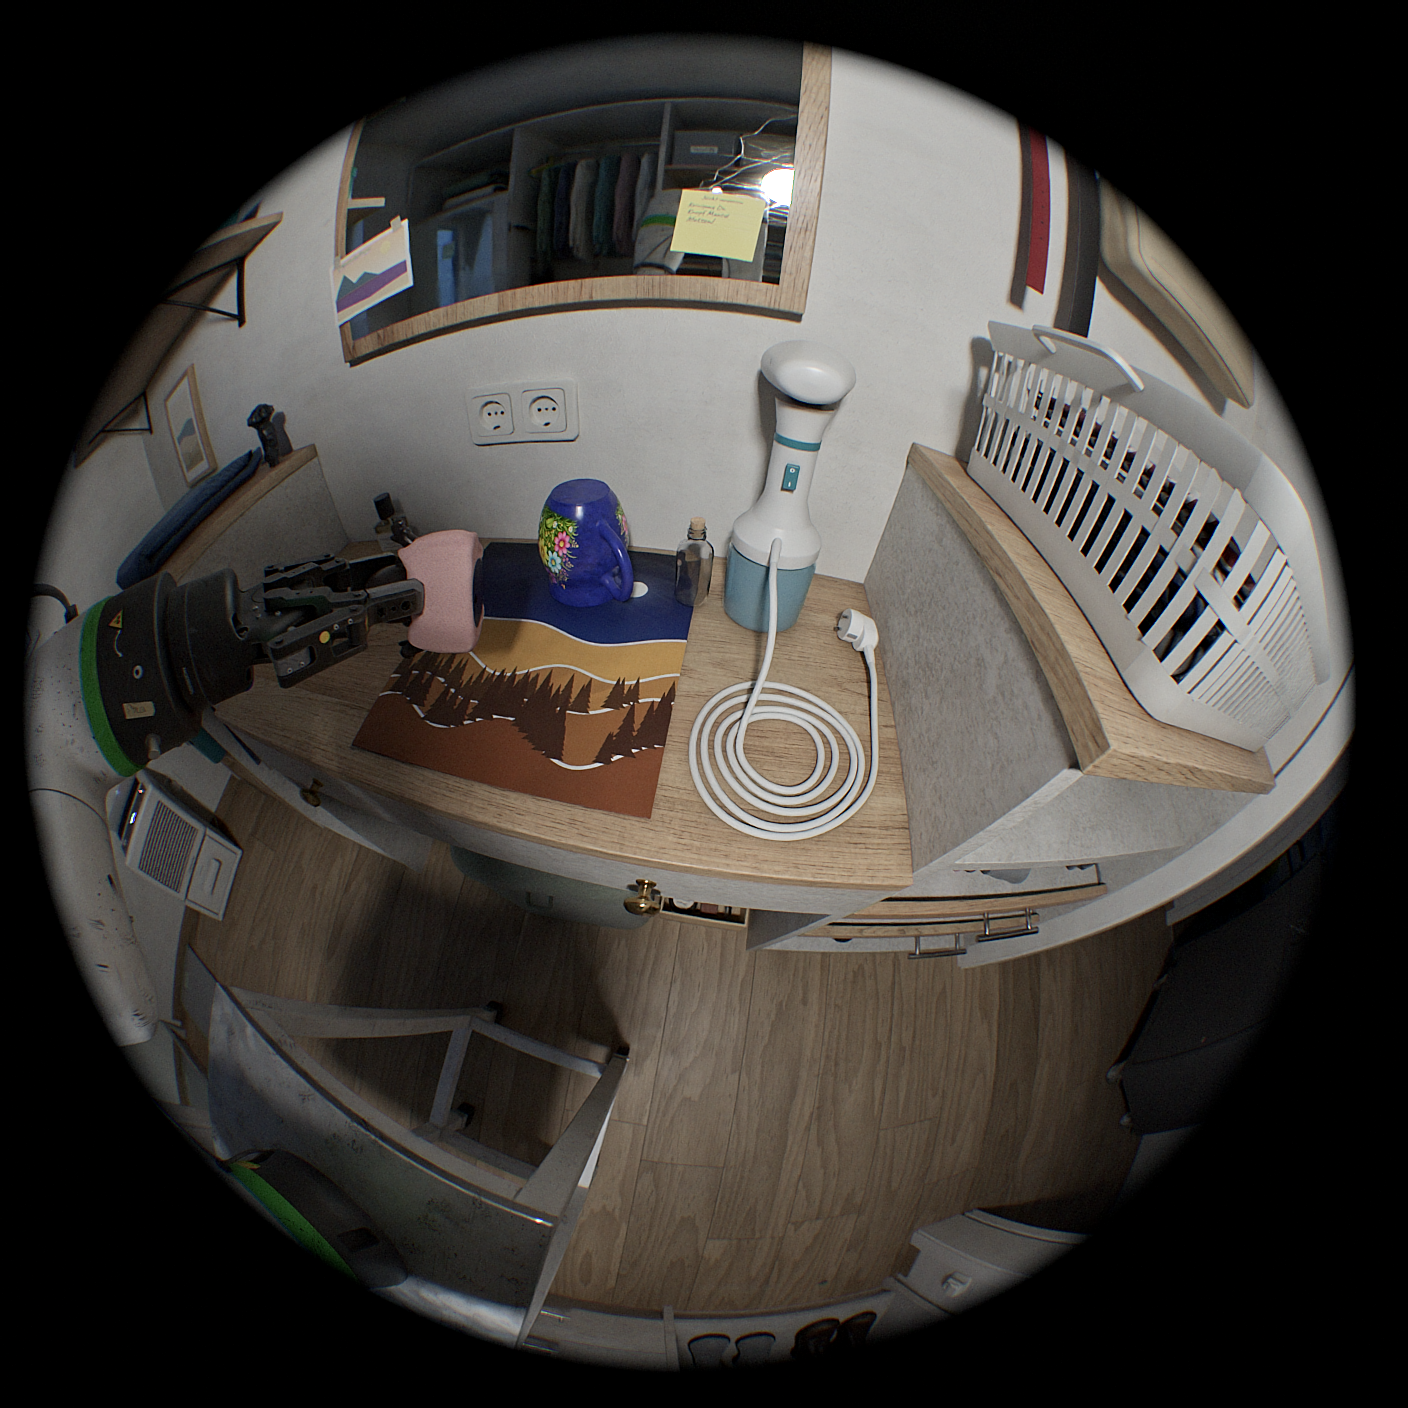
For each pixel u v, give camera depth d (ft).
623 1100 2.119
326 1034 0.747
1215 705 0.348
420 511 1.692
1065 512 0.733
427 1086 1.882
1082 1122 1.161
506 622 1.420
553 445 1.422
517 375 1.176
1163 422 0.240
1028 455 0.707
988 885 1.573
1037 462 0.678
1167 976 1.721
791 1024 2.562
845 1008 2.628
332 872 2.851
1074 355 0.393
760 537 1.205
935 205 0.424
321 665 0.522
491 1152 1.321
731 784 1.090
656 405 1.268
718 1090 2.214
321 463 1.406
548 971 2.718
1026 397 0.813
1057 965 2.593
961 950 1.906
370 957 2.471
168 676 0.281
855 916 1.502
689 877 1.078
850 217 0.579
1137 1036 1.609
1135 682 0.458
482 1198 0.318
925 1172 1.468
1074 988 2.374
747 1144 1.899
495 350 1.083
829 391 0.784
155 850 1.273
